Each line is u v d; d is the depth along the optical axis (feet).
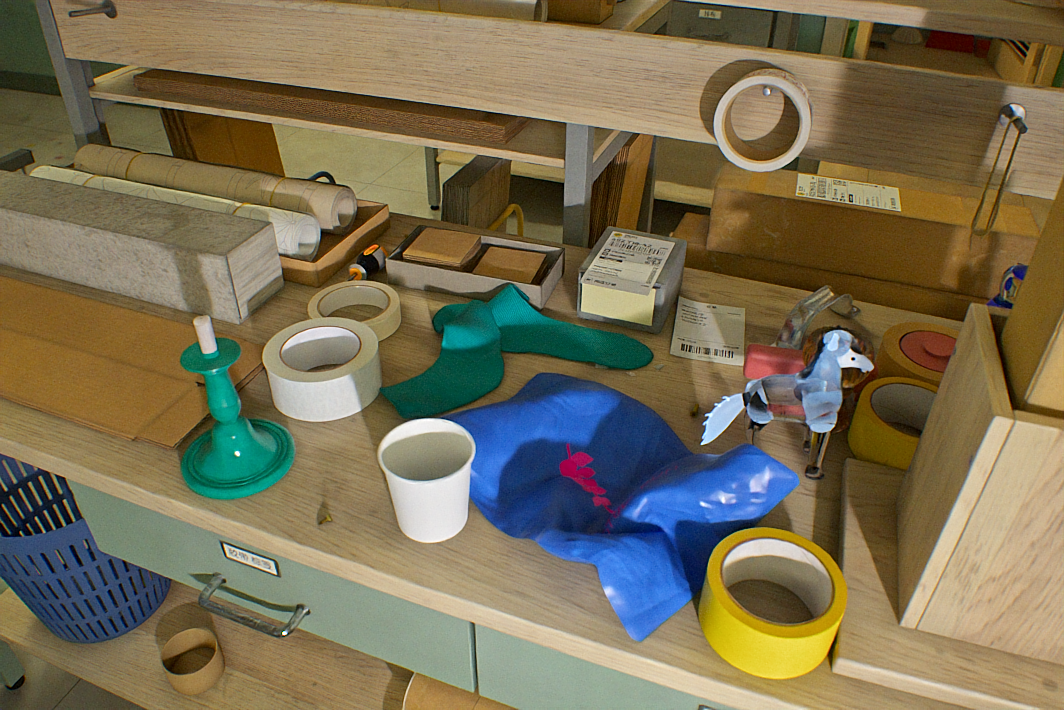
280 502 2.265
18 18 12.336
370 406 2.622
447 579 2.058
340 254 3.318
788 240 3.414
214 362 2.142
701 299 3.203
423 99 3.301
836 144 2.814
